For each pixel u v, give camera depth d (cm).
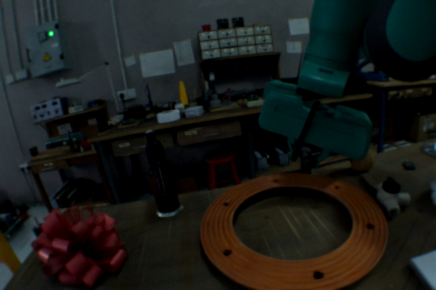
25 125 196.4
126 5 178.3
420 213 25.5
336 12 26.0
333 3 25.8
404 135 199.3
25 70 177.2
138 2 179.0
